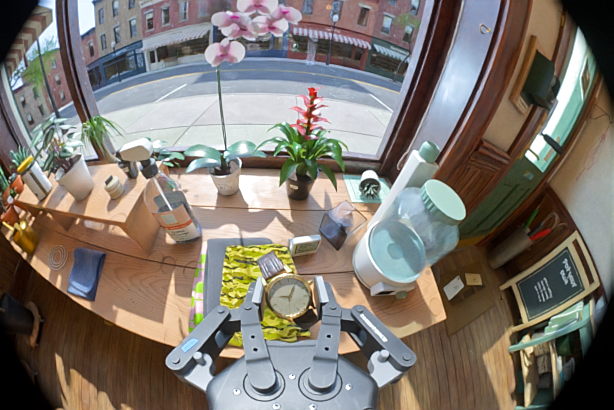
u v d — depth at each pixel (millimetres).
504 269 952
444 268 1010
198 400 376
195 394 396
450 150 368
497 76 190
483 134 315
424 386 457
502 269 971
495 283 877
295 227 467
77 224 316
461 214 204
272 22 250
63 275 191
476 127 304
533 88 142
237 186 515
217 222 445
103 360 298
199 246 389
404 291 311
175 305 280
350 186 602
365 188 535
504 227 989
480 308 740
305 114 386
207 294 293
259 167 619
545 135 157
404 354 60
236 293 296
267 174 598
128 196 267
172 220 312
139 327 218
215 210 471
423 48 322
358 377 54
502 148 365
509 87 208
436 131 402
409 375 527
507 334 519
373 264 315
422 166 278
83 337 312
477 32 165
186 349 61
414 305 335
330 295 128
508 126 298
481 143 330
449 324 703
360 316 97
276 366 63
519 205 739
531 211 740
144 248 324
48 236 225
